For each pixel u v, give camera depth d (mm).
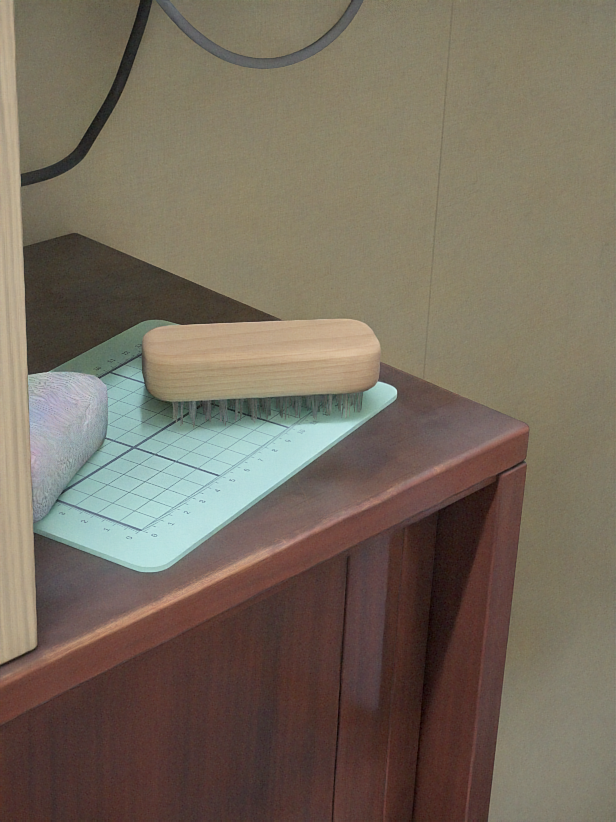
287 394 662
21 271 471
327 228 1023
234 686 650
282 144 968
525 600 1358
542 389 1268
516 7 1086
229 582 579
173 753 636
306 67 961
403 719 751
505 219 1157
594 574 1431
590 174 1216
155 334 666
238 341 663
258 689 663
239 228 966
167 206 918
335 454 658
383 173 1044
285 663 670
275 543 594
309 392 663
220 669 640
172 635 566
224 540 595
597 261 1263
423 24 1024
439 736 761
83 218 877
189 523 600
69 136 852
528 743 1447
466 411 697
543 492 1321
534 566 1350
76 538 588
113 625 544
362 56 993
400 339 1115
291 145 974
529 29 1104
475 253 1145
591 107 1188
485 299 1172
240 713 659
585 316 1277
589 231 1241
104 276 817
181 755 641
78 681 539
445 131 1075
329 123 992
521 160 1147
